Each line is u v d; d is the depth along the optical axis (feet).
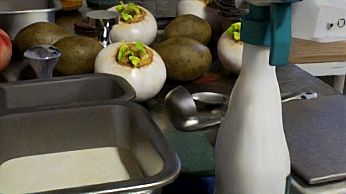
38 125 1.846
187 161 2.010
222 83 3.042
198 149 2.096
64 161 1.845
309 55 4.300
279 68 3.291
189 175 1.945
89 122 1.893
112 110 1.902
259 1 1.389
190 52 2.934
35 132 1.850
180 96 2.369
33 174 1.765
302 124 2.131
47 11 3.582
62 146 1.891
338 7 4.666
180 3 3.722
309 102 2.333
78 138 1.899
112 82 2.466
